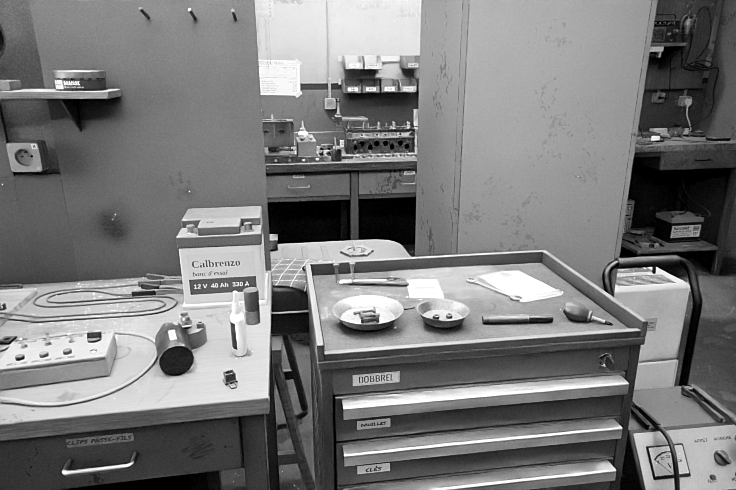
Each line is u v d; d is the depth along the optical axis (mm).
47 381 988
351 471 1074
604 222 1873
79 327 1200
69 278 1447
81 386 983
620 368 1100
